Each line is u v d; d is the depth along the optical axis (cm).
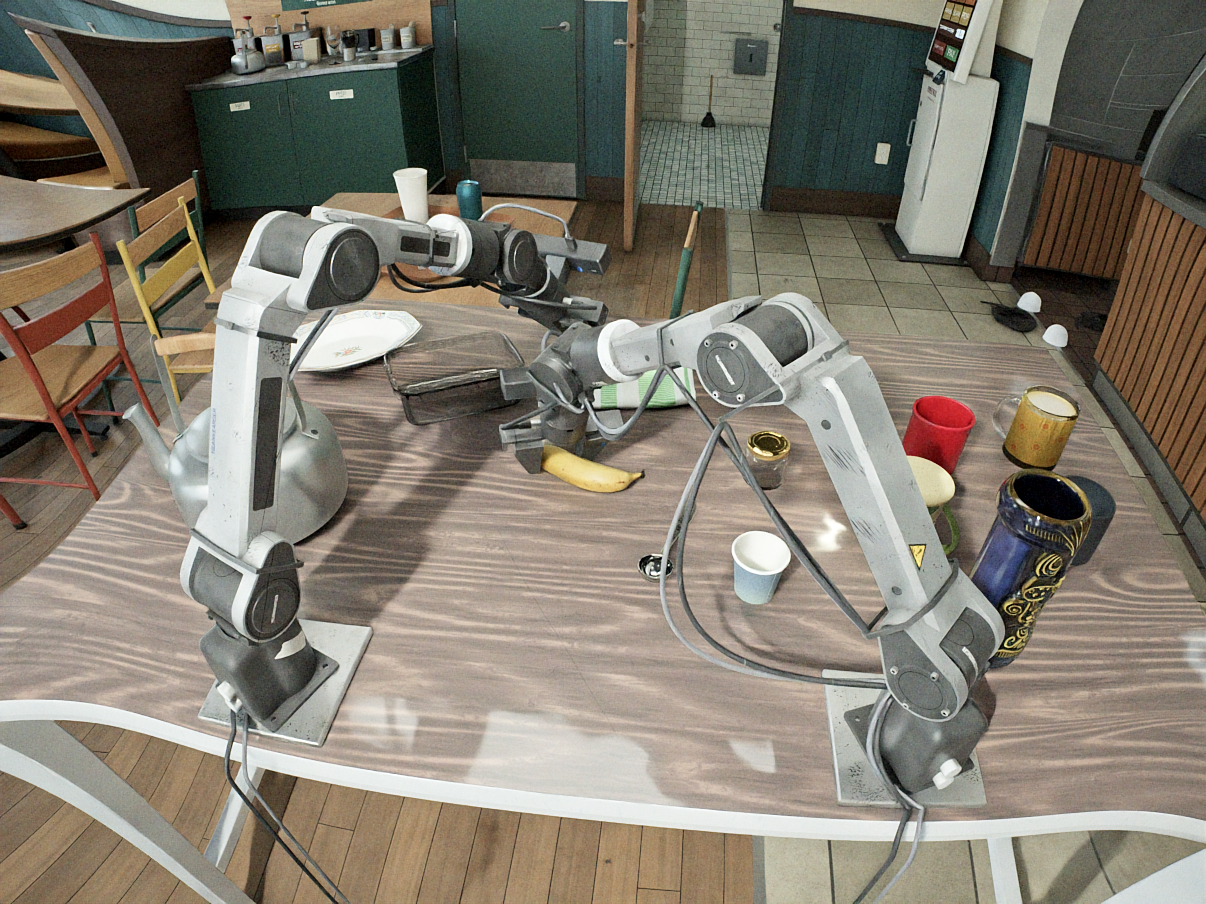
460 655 68.9
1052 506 64.0
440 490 88.4
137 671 64.2
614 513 86.0
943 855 132.4
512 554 79.9
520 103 407.7
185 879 99.4
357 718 63.0
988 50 320.0
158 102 335.3
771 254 379.0
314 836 131.2
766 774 60.2
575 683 66.8
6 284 148.8
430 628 71.4
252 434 51.5
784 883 129.2
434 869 128.8
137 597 71.9
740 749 62.0
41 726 72.5
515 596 75.0
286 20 374.8
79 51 299.0
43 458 221.2
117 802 83.0
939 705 51.3
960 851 132.8
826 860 132.8
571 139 418.8
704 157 529.9
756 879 129.8
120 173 327.1
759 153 545.3
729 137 583.2
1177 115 212.3
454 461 93.1
